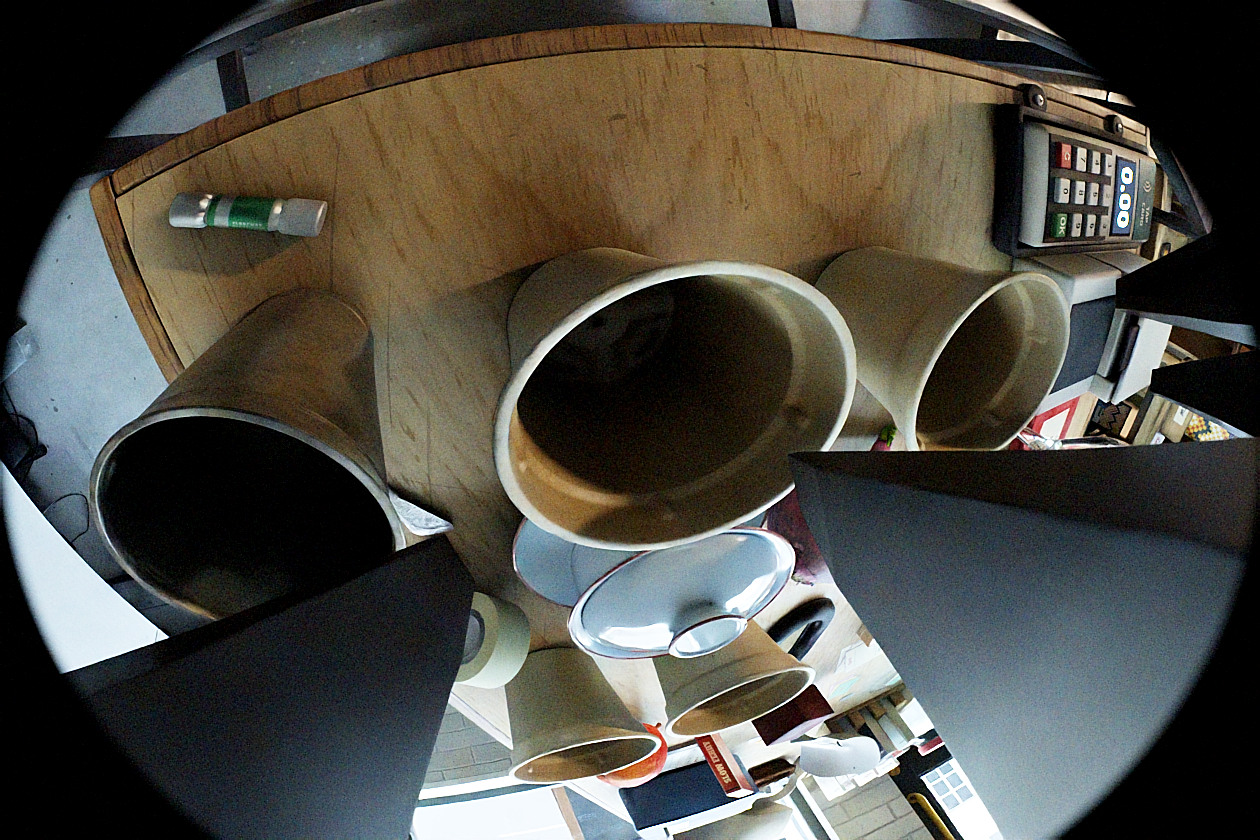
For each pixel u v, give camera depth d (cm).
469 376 19.8
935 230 22.0
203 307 14.3
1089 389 28.5
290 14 12.2
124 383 84.4
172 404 7.0
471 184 15.4
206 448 12.4
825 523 5.6
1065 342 17.0
